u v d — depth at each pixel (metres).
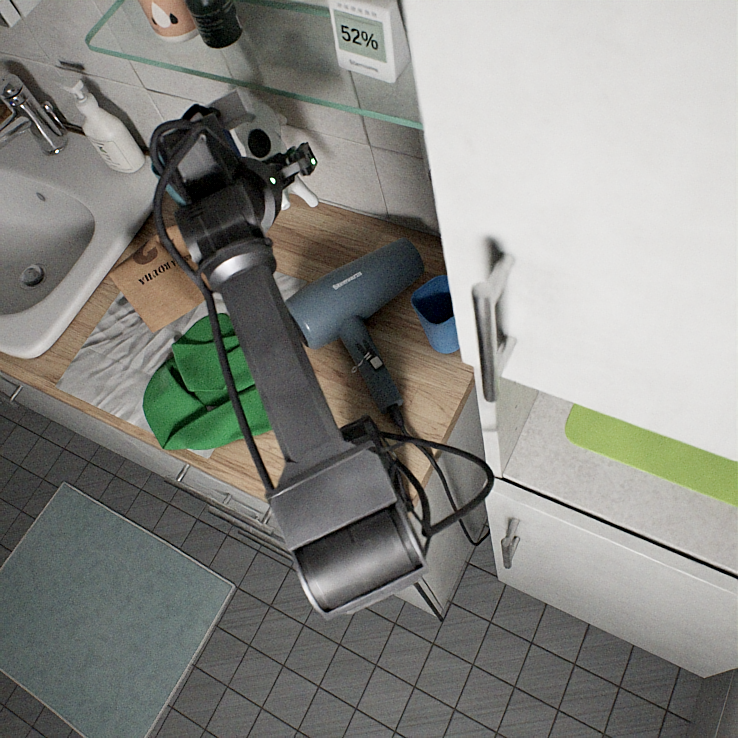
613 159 0.305
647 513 0.798
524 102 0.302
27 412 2.092
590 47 0.264
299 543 0.458
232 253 0.516
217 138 0.565
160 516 1.856
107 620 1.741
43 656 1.729
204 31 0.736
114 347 1.050
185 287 1.031
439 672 1.555
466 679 1.541
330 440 0.473
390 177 0.971
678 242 0.330
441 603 1.320
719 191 0.293
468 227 0.400
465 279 0.451
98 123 1.105
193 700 1.625
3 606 1.811
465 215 0.392
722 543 0.769
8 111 1.284
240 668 1.638
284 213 1.112
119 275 0.996
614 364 0.454
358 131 0.918
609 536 0.798
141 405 0.992
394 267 0.947
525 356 0.504
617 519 0.801
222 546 1.785
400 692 1.551
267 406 0.490
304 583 0.454
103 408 1.003
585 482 0.827
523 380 0.540
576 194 0.335
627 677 1.483
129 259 1.006
